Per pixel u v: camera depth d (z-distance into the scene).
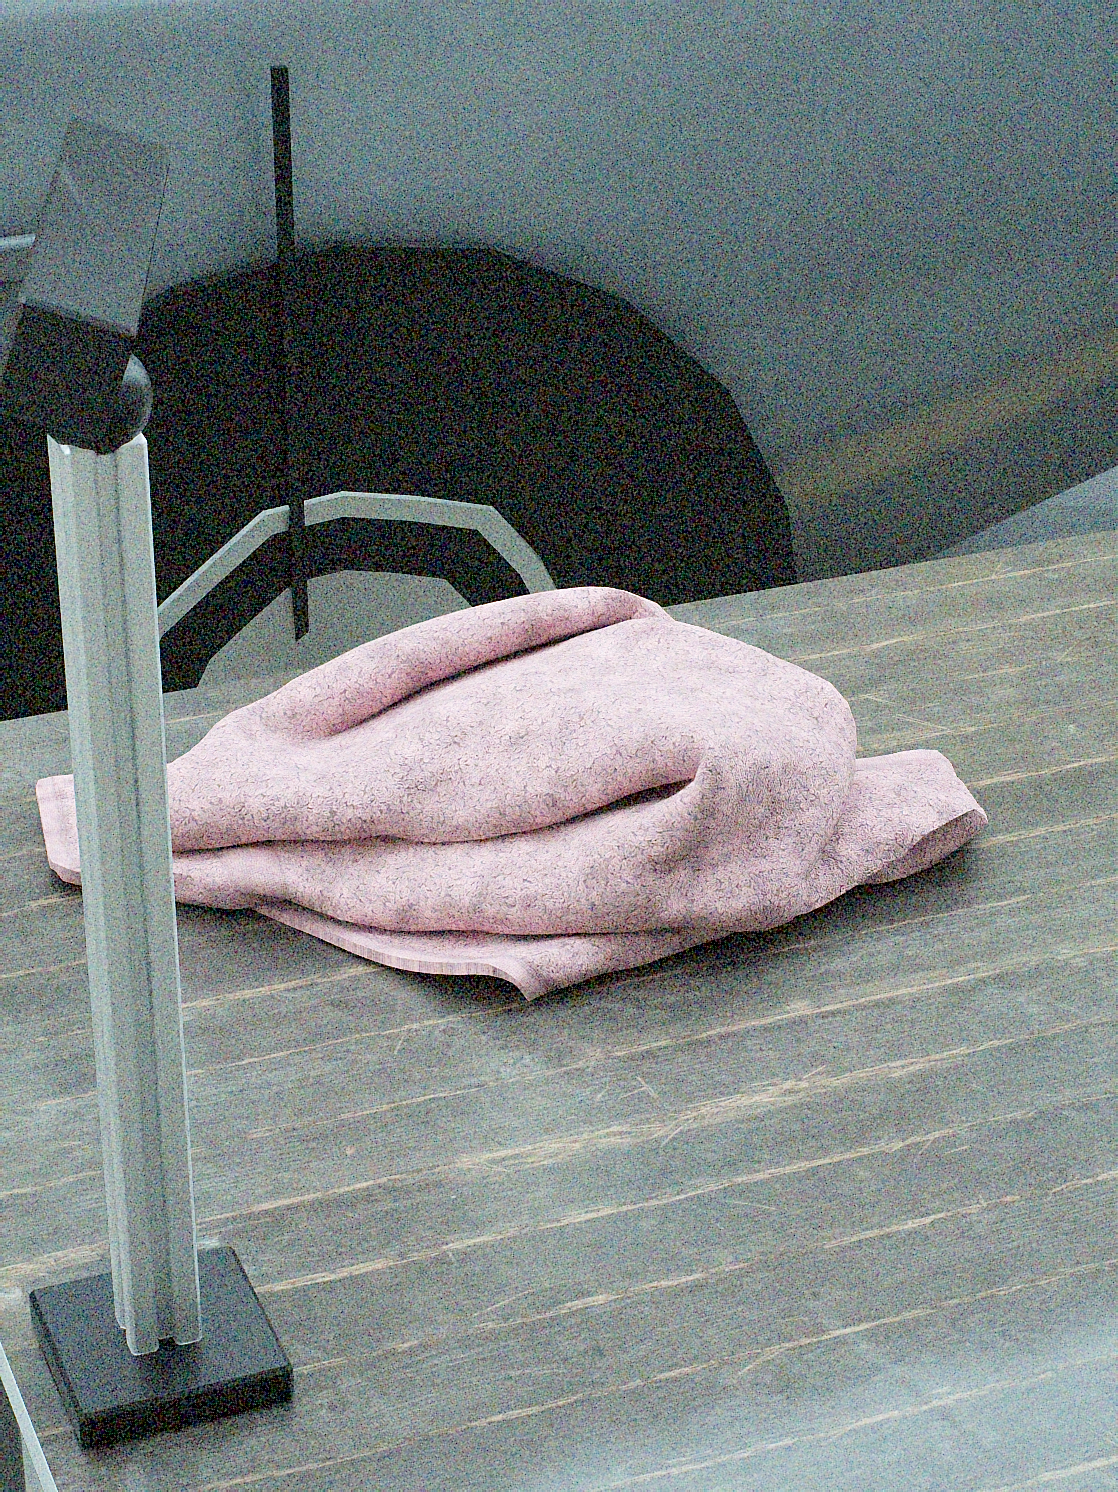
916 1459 0.899
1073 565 1.385
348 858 1.129
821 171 2.457
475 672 1.185
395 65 2.269
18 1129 1.031
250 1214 0.993
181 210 2.240
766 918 1.109
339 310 2.298
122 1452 0.900
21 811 1.203
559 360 2.384
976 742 1.251
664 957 1.119
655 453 2.451
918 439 2.619
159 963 0.862
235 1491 0.887
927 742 1.251
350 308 2.301
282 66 2.199
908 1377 0.929
